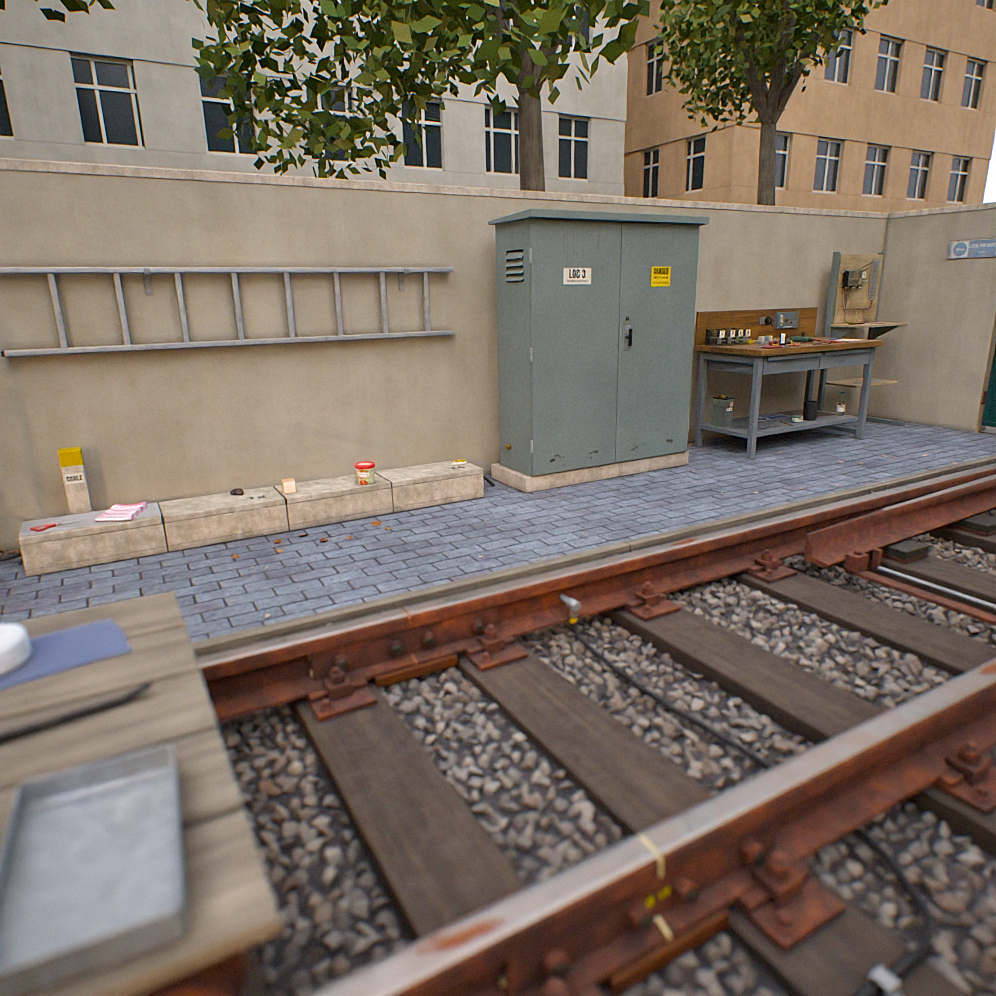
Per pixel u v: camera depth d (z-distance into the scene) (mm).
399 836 1449
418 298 4407
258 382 4049
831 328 6172
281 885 1403
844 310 6195
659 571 2566
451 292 4507
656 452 4912
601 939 1143
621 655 2237
